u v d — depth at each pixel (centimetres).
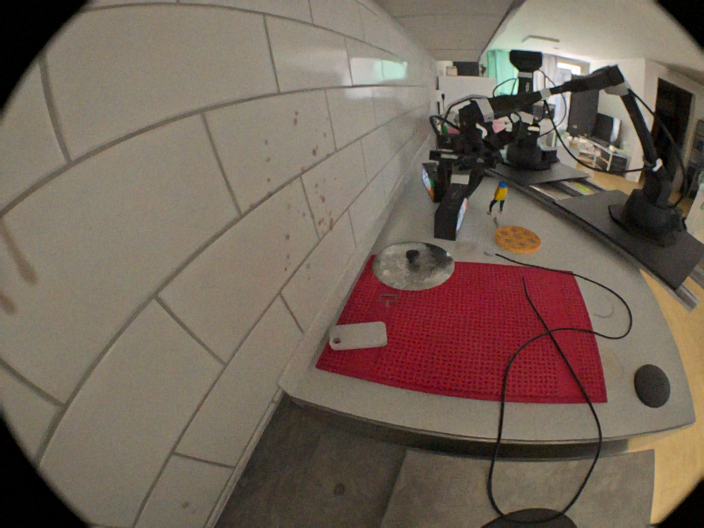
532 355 29.1
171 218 13.8
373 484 30.8
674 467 34.6
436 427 24.3
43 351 5.6
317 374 31.6
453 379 28.6
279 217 25.0
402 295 41.1
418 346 33.2
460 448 28.3
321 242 34.1
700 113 138.6
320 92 27.2
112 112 7.8
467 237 52.5
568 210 51.6
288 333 28.8
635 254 36.3
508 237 49.3
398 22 52.2
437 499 19.3
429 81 116.1
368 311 39.2
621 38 119.4
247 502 18.8
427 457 24.0
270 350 25.6
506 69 394.2
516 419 23.2
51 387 5.5
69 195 7.0
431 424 24.7
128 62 7.1
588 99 329.4
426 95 108.0
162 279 13.6
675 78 132.2
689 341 82.2
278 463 25.9
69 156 6.4
